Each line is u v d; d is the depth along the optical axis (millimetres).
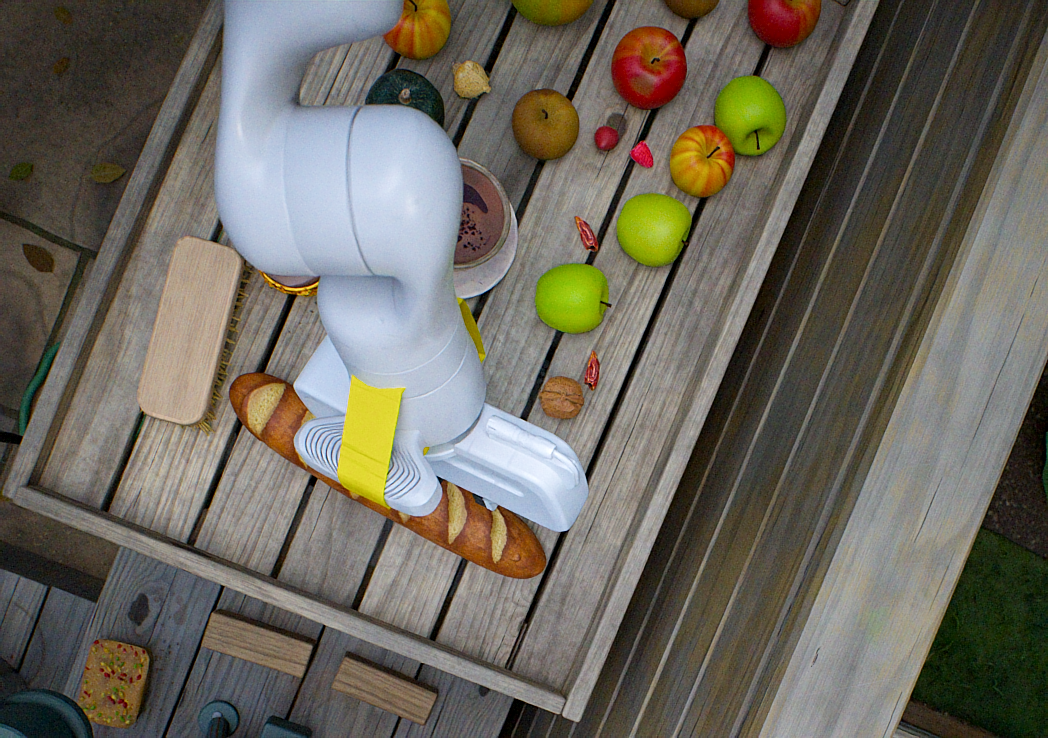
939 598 689
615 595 944
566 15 873
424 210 388
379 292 460
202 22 817
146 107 1566
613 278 962
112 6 1532
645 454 991
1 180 1526
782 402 952
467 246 854
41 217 1547
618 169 950
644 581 1188
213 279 833
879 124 1003
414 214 386
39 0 1503
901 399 669
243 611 1307
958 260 667
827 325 913
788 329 1028
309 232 388
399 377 493
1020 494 2114
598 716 1146
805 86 986
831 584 669
